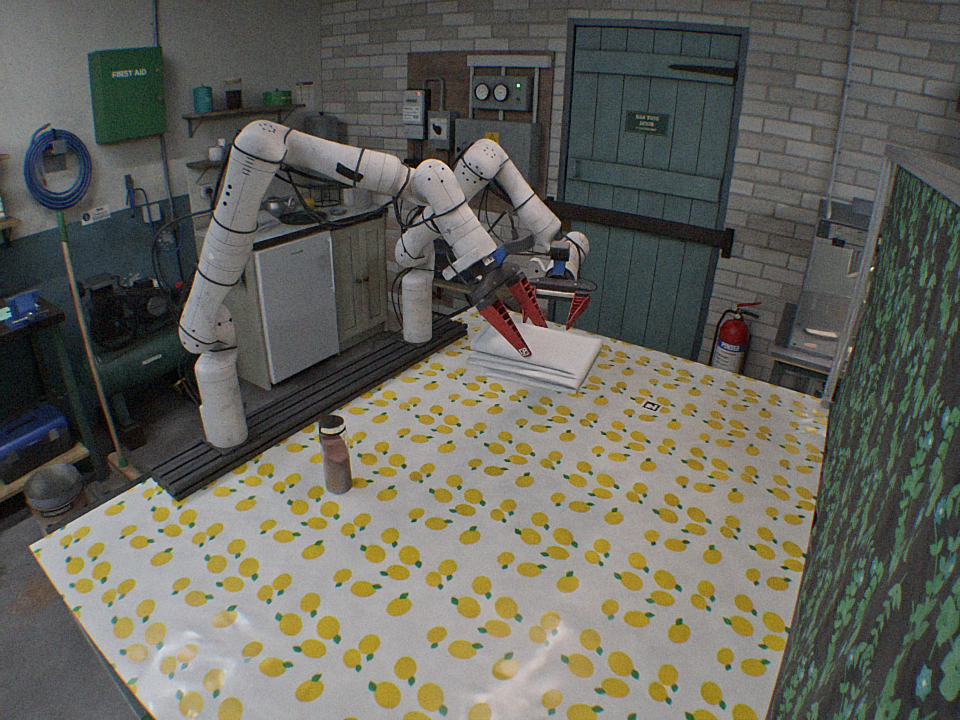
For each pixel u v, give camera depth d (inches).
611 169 110.05
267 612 35.48
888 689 13.60
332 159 37.90
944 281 22.86
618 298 120.61
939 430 18.47
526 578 39.52
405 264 65.58
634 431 57.05
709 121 96.83
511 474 50.41
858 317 84.72
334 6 130.33
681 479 50.03
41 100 84.24
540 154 116.28
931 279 25.30
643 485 49.26
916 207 33.67
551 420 58.59
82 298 103.87
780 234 96.81
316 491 47.25
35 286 94.10
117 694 58.09
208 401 46.93
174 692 28.95
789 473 50.64
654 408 61.18
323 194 153.91
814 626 28.48
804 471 50.87
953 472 15.17
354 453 52.39
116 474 96.49
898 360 29.30
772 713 28.60
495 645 34.27
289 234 119.84
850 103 81.35
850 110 81.80
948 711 10.21
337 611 36.11
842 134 84.06
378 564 40.23
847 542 29.02
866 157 83.20
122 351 101.11
